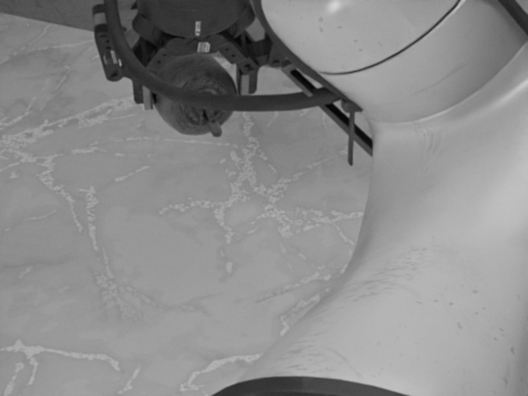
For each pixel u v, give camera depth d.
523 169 0.417
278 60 0.954
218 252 1.143
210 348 1.034
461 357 0.356
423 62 0.425
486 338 0.366
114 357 1.024
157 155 1.279
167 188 1.229
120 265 1.126
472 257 0.392
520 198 0.411
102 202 1.209
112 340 1.042
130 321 1.062
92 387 0.995
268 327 1.056
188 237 1.162
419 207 0.423
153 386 0.996
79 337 1.045
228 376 1.006
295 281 1.108
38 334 1.048
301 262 1.131
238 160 1.272
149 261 1.131
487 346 0.364
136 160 1.271
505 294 0.383
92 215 1.191
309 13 0.416
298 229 1.173
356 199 1.214
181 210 1.198
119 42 0.589
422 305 0.371
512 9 0.414
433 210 0.416
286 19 0.425
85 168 1.258
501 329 0.371
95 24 0.905
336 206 1.204
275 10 0.428
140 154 1.280
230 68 1.433
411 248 0.401
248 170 1.256
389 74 0.430
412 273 0.387
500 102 0.437
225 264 1.128
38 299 1.086
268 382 0.346
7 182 1.237
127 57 0.579
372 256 0.409
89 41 1.487
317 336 0.365
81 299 1.086
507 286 0.385
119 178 1.244
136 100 0.985
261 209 1.200
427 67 0.426
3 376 1.005
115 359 1.022
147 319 1.064
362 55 0.424
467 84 0.432
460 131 0.442
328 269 1.123
